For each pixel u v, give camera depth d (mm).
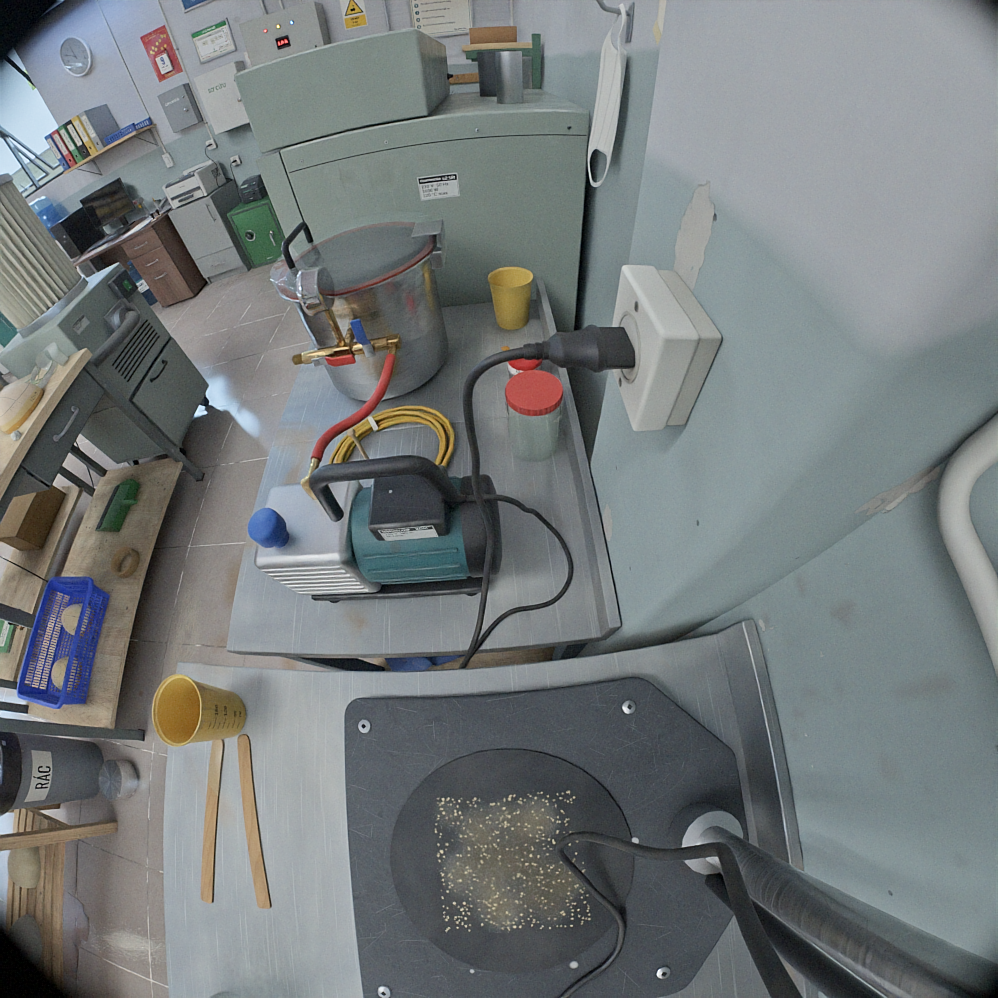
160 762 867
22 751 545
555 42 715
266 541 348
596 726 334
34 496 1080
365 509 400
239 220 2246
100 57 1018
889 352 84
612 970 206
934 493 150
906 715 159
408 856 265
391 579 418
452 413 670
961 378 88
